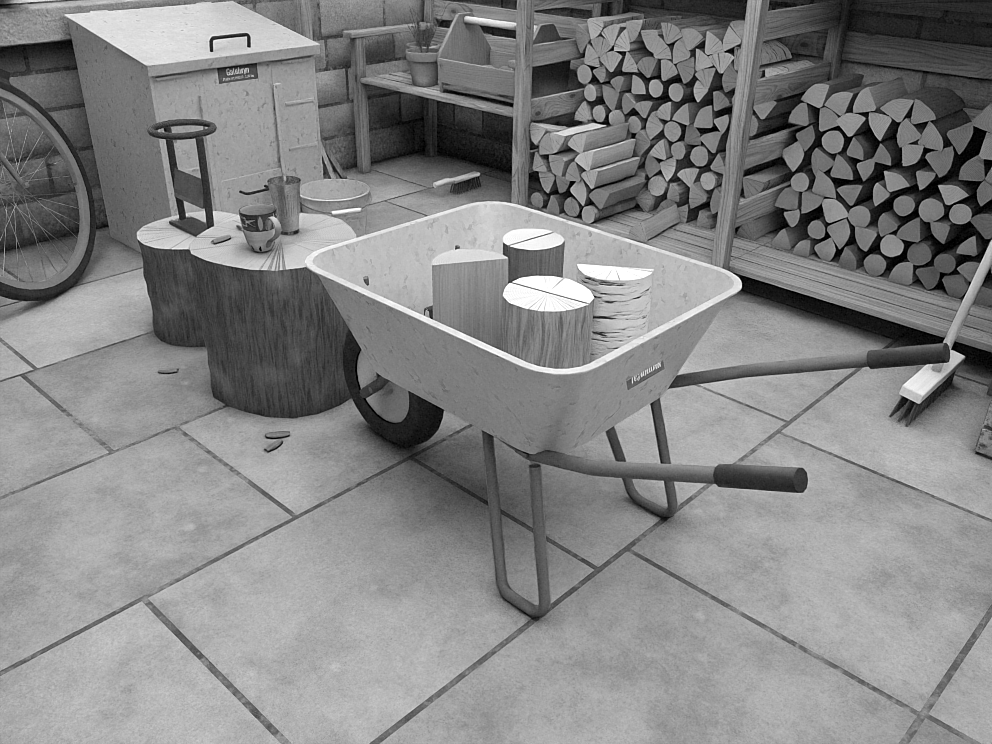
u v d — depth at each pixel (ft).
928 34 9.135
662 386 5.509
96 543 5.982
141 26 9.874
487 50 12.567
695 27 9.989
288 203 7.315
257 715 4.778
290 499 6.441
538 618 5.445
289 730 4.687
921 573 5.843
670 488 6.115
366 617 5.418
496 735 4.682
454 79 11.920
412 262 6.218
